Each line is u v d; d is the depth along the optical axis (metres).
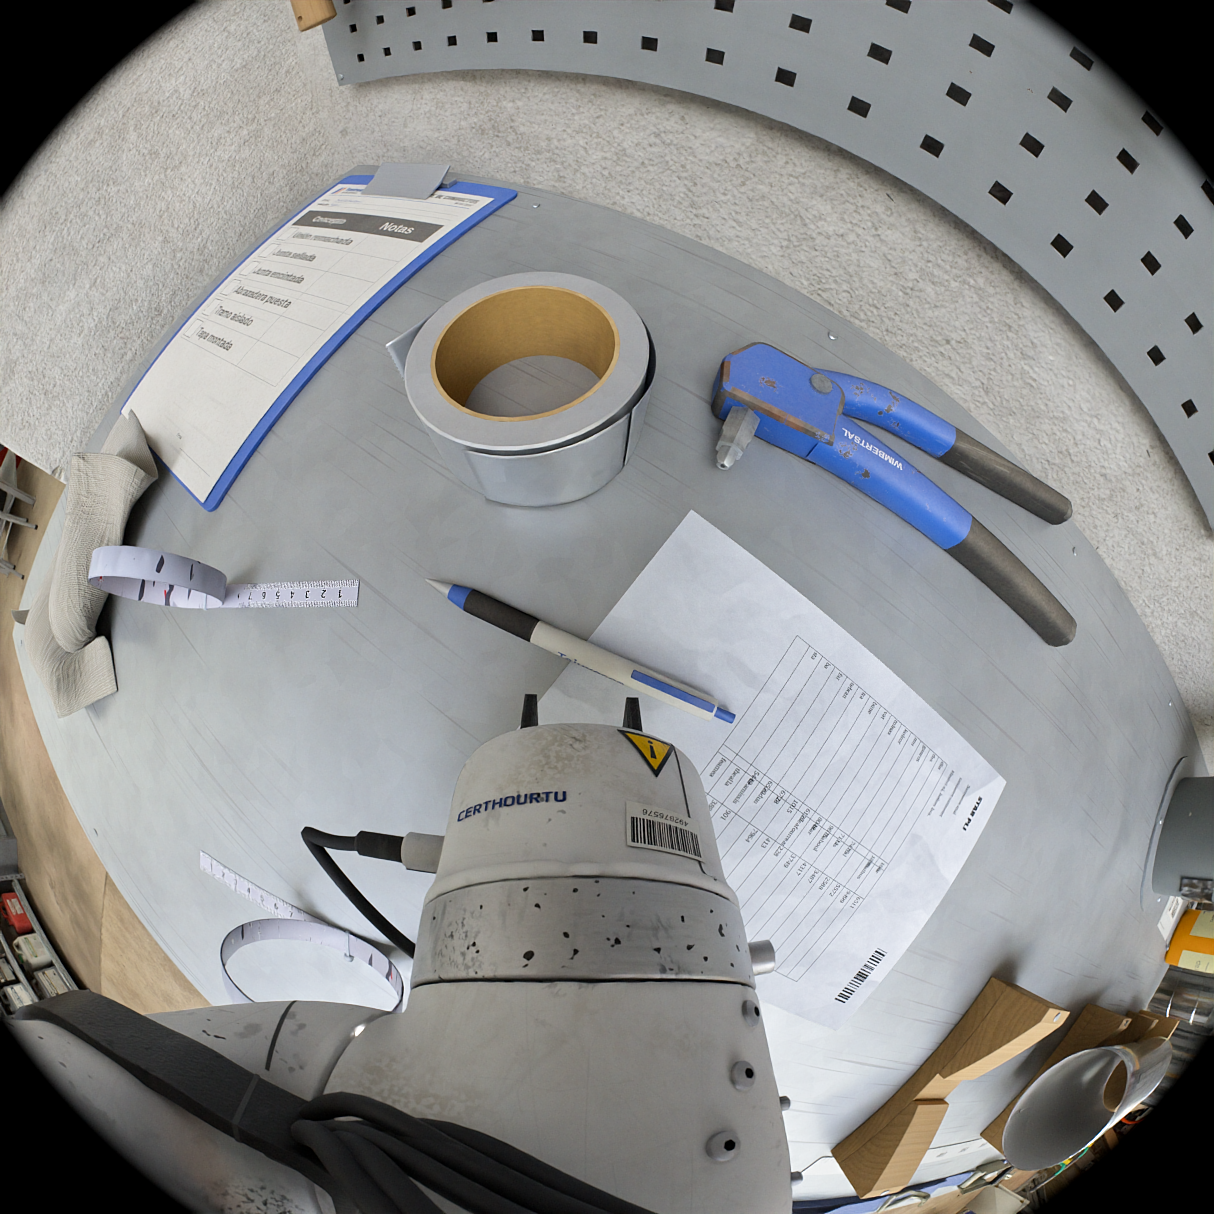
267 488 0.212
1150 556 0.183
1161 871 0.155
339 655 0.196
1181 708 0.205
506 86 0.178
